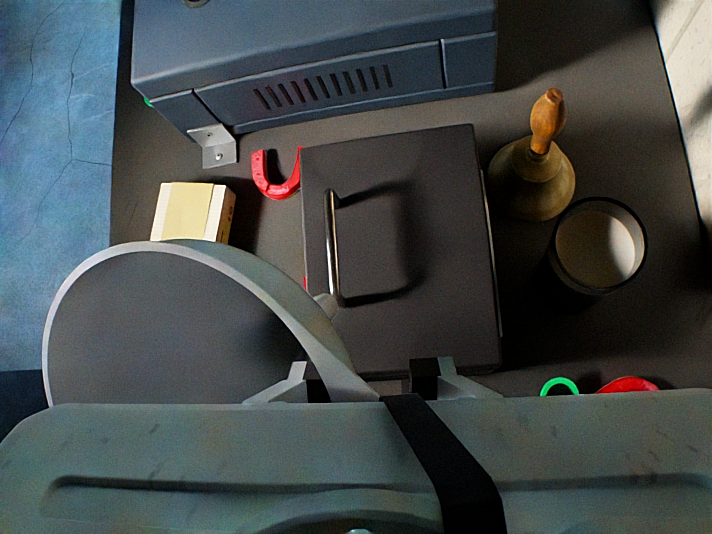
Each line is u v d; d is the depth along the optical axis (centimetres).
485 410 13.9
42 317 174.5
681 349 44.7
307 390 19.0
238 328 28.9
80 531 11.3
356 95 53.7
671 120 47.4
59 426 15.7
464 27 42.9
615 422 12.5
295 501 9.8
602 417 12.7
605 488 10.8
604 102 49.8
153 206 64.7
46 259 177.4
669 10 45.8
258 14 47.2
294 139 60.1
